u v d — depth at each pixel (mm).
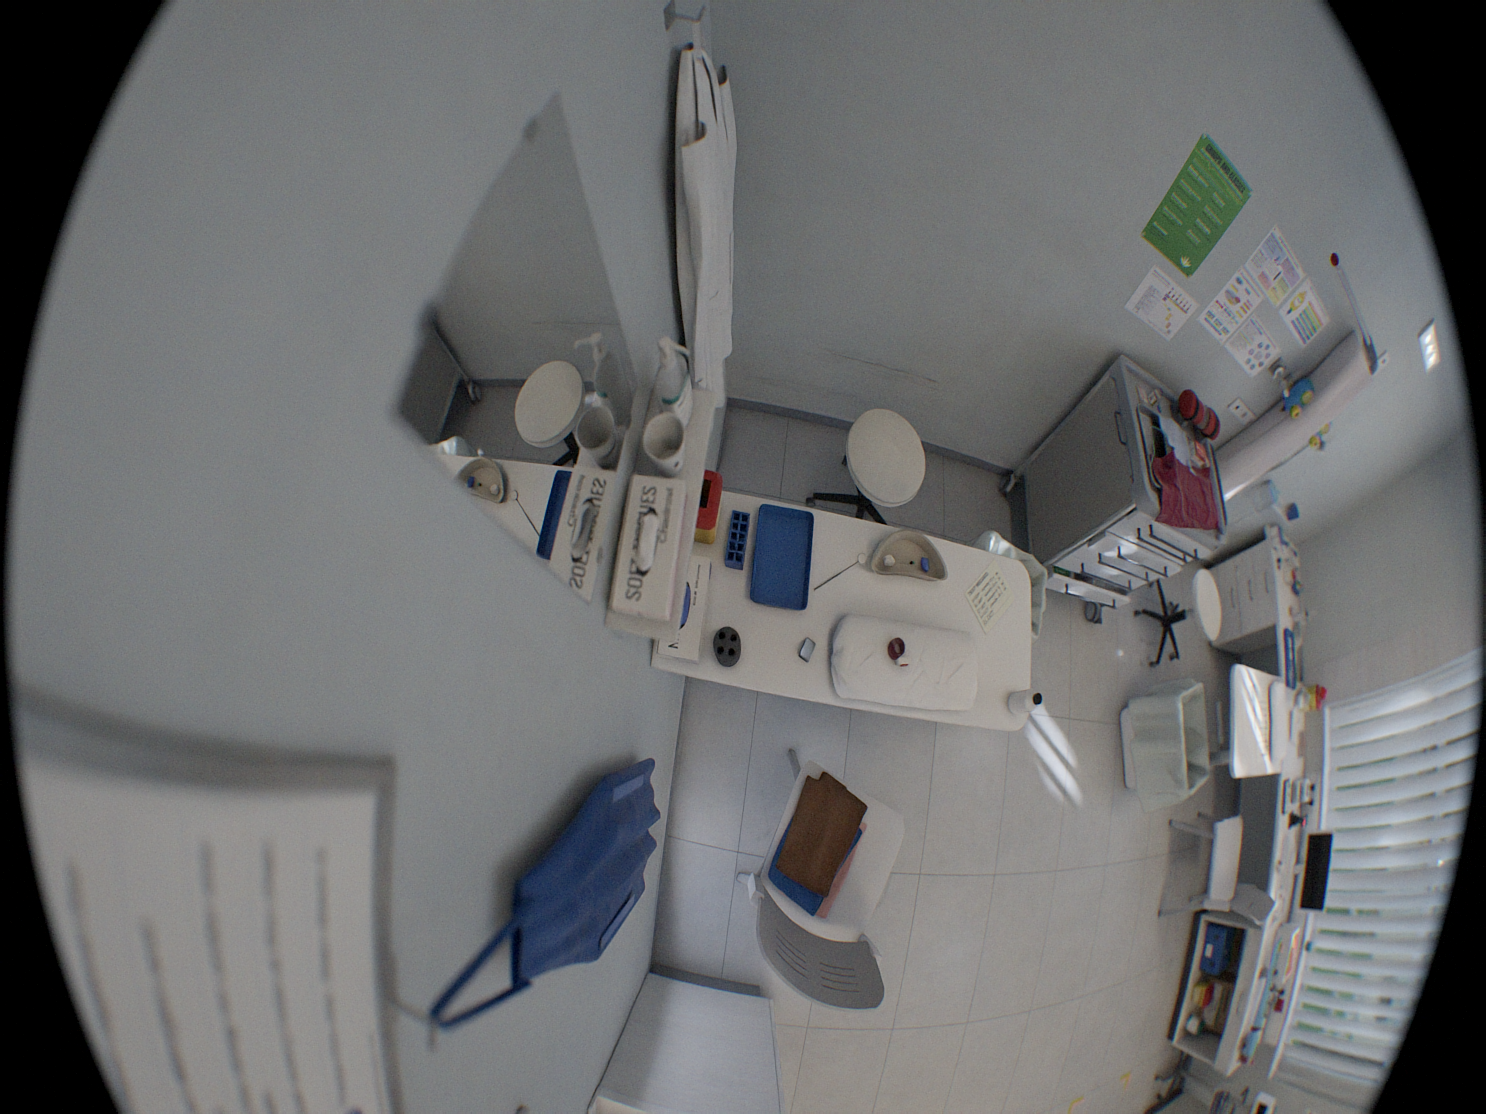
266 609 151
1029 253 1084
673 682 1679
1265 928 904
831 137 983
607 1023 1018
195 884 70
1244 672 1237
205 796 91
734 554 1259
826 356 1820
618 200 561
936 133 876
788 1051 1648
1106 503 1314
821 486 2178
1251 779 1616
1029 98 670
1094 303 1111
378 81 127
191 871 69
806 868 1379
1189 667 1982
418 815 314
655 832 1599
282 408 145
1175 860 1730
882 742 1941
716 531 1303
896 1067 1611
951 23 594
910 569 1302
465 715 395
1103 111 575
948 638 1184
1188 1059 1309
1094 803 1848
